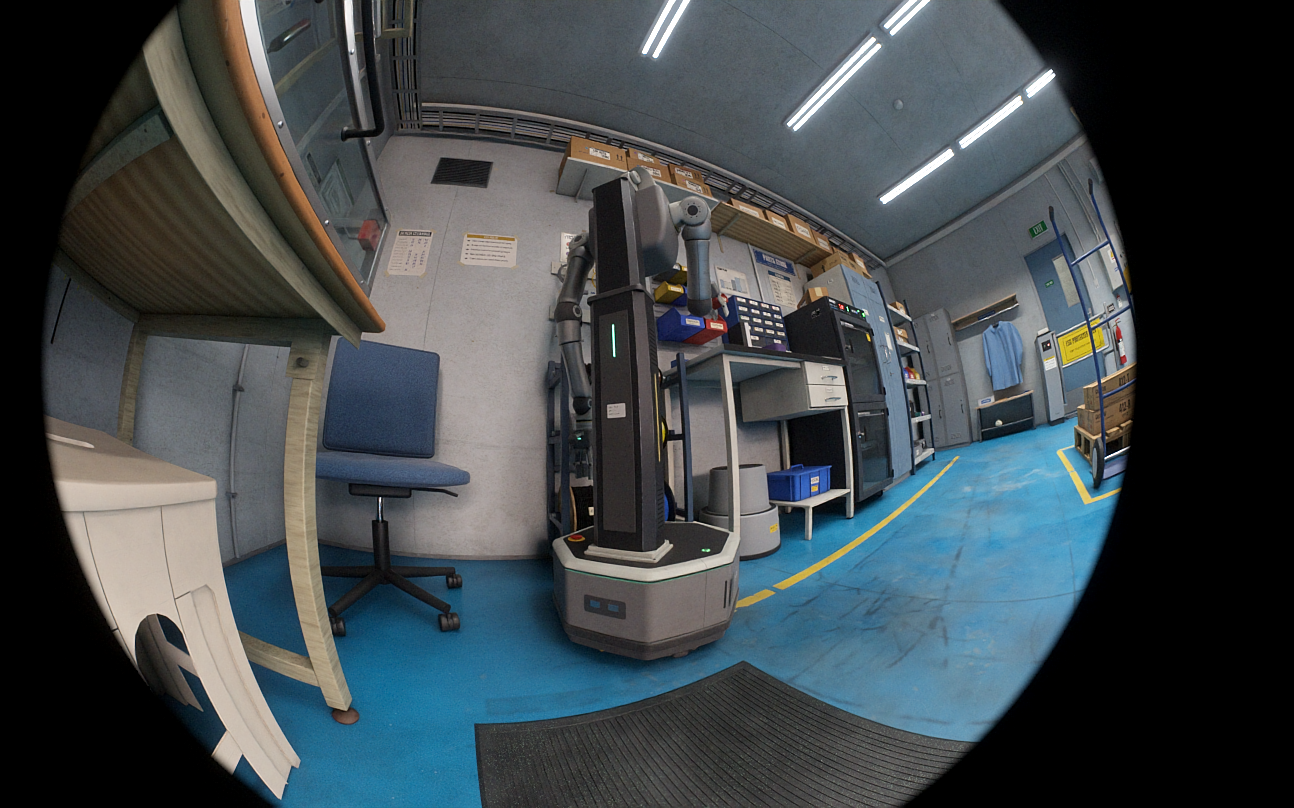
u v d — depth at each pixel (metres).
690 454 1.287
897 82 1.106
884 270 3.547
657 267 1.054
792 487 1.342
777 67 1.454
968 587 0.277
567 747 0.253
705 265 1.033
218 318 0.302
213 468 0.513
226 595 0.131
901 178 2.071
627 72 1.713
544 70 1.688
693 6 1.134
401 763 0.146
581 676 0.465
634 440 0.698
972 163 1.342
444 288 1.495
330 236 0.245
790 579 0.801
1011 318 1.568
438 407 1.343
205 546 0.128
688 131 2.214
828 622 0.485
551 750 0.244
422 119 1.598
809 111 1.723
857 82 1.306
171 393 0.360
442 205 1.612
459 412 1.367
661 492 0.698
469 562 1.160
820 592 0.650
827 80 1.384
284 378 0.994
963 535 0.521
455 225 1.604
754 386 1.669
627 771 0.194
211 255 0.179
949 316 2.526
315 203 0.202
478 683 0.409
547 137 1.851
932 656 0.176
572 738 0.275
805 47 1.207
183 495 0.113
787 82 1.555
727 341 1.881
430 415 1.127
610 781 0.175
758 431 1.843
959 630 0.180
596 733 0.288
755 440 1.818
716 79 1.684
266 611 0.373
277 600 0.446
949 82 0.756
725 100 1.856
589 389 1.051
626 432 0.710
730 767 0.165
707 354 1.279
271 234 0.176
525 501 1.346
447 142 1.748
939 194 2.015
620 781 0.174
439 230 1.567
